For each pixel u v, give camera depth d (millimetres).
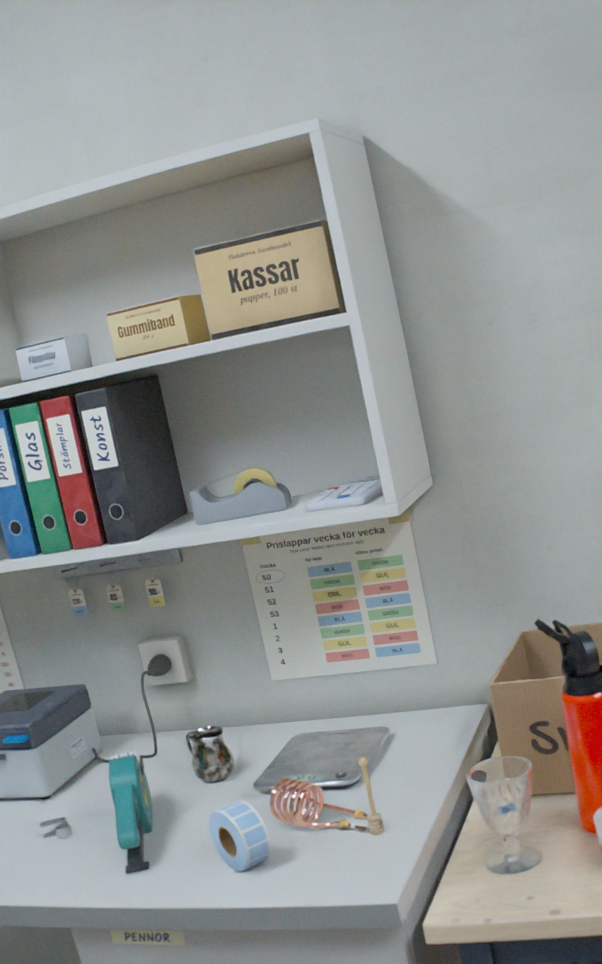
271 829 1597
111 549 1819
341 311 1674
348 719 1998
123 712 2154
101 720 2173
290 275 1676
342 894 1361
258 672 2052
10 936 2360
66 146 1973
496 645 1910
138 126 1926
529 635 1810
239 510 1830
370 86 1796
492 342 1818
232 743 1993
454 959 1551
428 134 1784
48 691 2027
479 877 1411
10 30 1964
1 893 1533
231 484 1991
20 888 1541
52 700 1964
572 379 1791
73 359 1879
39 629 2176
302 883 1411
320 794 1593
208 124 1889
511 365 1816
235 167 1785
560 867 1388
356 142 1775
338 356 1891
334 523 1698
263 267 1684
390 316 1794
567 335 1780
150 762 1974
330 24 1795
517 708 1591
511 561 1876
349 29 1788
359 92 1803
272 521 1736
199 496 1835
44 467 1842
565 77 1703
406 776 1691
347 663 1994
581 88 1699
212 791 1785
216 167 1745
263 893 1404
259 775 1816
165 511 1927
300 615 2003
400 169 1809
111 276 1986
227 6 1839
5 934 2363
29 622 2180
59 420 1817
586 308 1763
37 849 1672
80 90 1945
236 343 1691
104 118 1942
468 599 1910
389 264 1844
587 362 1779
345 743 1832
